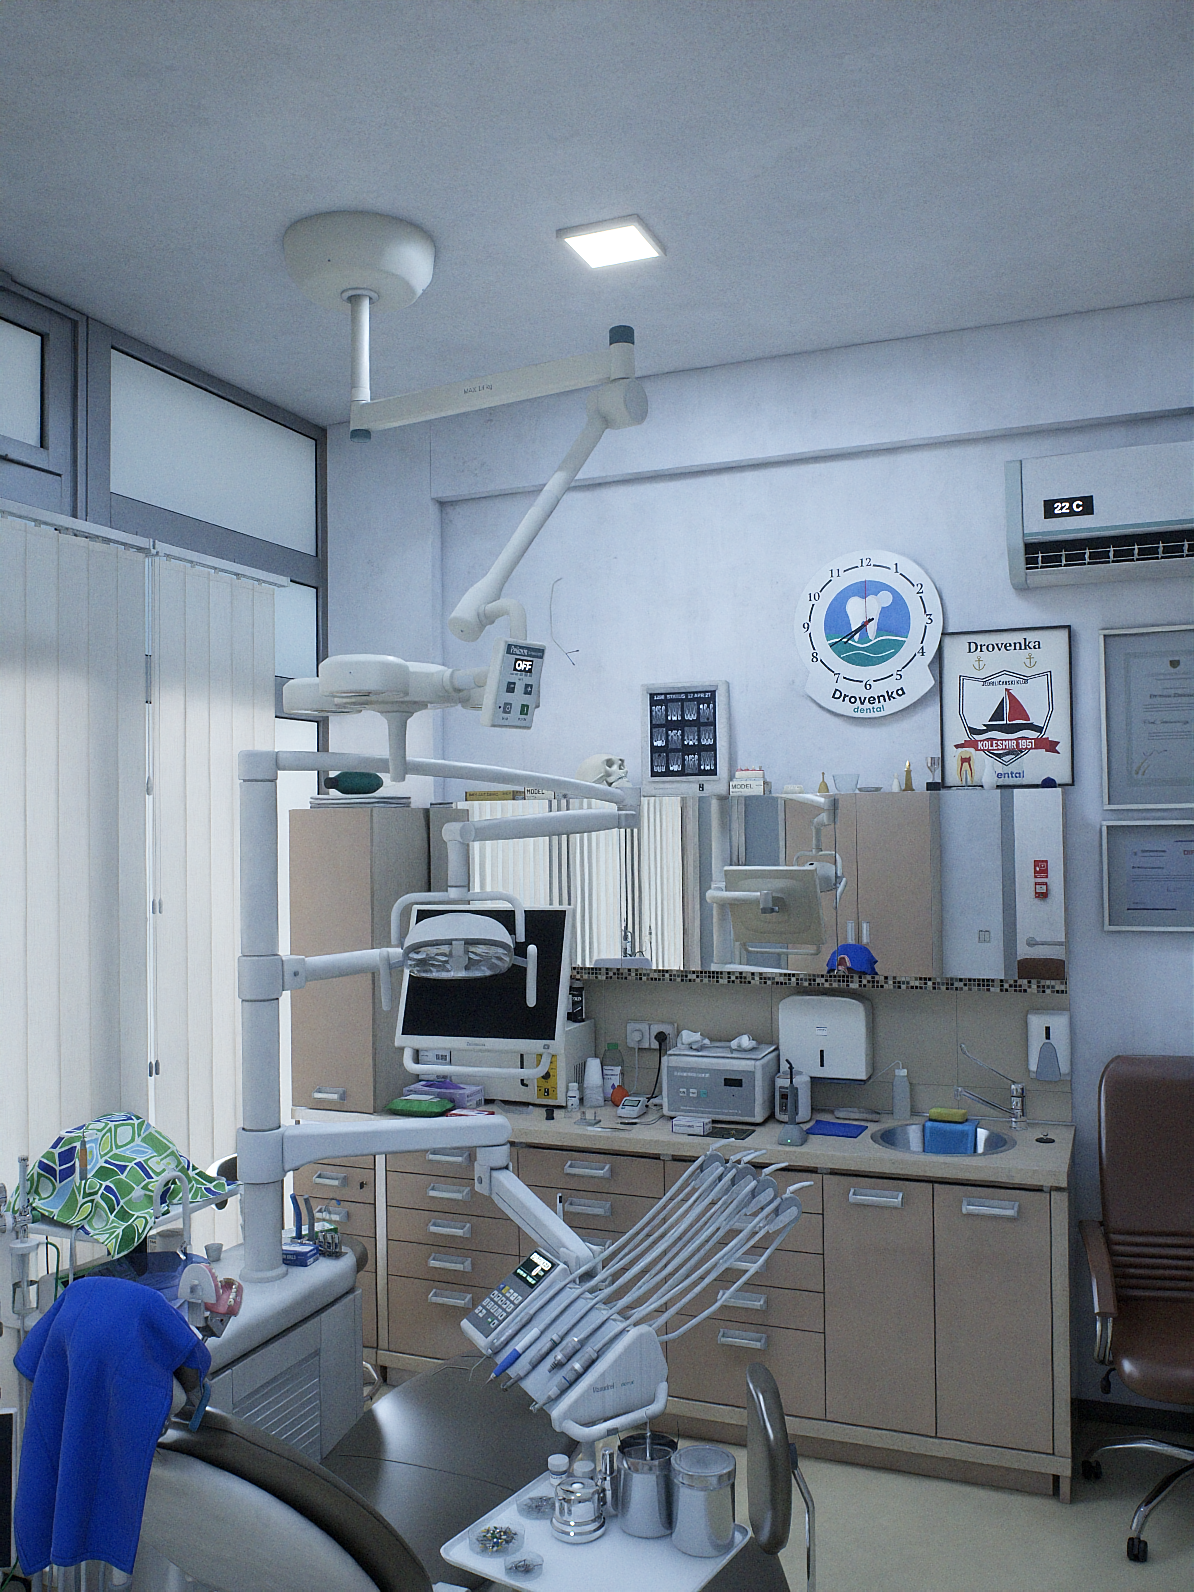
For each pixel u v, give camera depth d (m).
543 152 2.957
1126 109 2.792
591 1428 2.151
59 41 2.490
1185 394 3.820
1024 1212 3.502
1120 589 3.954
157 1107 3.885
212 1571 2.135
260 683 4.388
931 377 4.103
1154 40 2.537
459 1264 4.113
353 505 4.906
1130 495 3.747
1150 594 3.921
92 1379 1.742
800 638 4.297
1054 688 4.009
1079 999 3.975
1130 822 3.895
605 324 3.998
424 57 2.576
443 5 2.409
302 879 4.399
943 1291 3.578
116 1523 1.750
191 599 4.071
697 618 4.466
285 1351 2.683
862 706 4.216
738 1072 4.042
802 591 4.329
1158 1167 3.617
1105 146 2.950
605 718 4.587
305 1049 4.382
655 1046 4.442
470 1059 4.437
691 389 4.405
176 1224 3.930
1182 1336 3.298
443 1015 3.021
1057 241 3.445
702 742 4.314
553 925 3.025
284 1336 2.686
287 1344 2.690
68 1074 3.552
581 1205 3.989
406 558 4.813
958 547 4.140
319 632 4.951
